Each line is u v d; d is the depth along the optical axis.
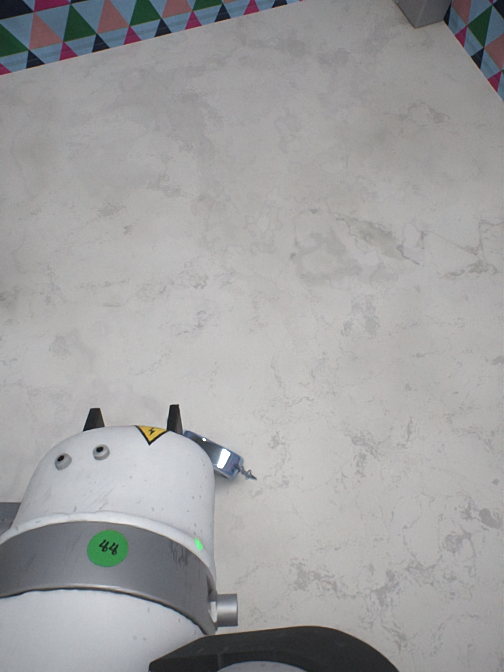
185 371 0.390
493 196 0.464
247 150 0.468
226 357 0.395
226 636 0.125
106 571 0.136
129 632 0.126
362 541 0.353
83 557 0.138
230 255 0.428
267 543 0.349
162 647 0.127
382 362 0.401
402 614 0.338
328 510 0.359
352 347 0.404
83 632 0.123
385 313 0.416
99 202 0.439
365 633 0.333
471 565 0.351
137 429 0.198
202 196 0.447
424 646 0.332
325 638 0.109
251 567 0.343
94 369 0.386
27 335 0.393
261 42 0.517
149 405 0.379
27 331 0.394
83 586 0.132
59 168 0.450
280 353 0.399
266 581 0.341
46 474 0.185
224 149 0.467
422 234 0.445
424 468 0.373
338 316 0.413
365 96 0.499
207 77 0.497
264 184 0.455
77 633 0.122
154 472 0.181
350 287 0.423
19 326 0.395
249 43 0.516
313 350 0.401
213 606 0.159
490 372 0.403
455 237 0.446
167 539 0.152
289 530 0.353
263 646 0.107
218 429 0.375
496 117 0.498
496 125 0.494
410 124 0.489
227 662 0.107
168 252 0.426
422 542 0.355
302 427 0.379
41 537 0.144
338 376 0.395
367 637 0.332
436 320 0.416
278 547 0.348
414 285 0.427
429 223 0.450
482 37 0.503
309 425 0.380
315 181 0.460
